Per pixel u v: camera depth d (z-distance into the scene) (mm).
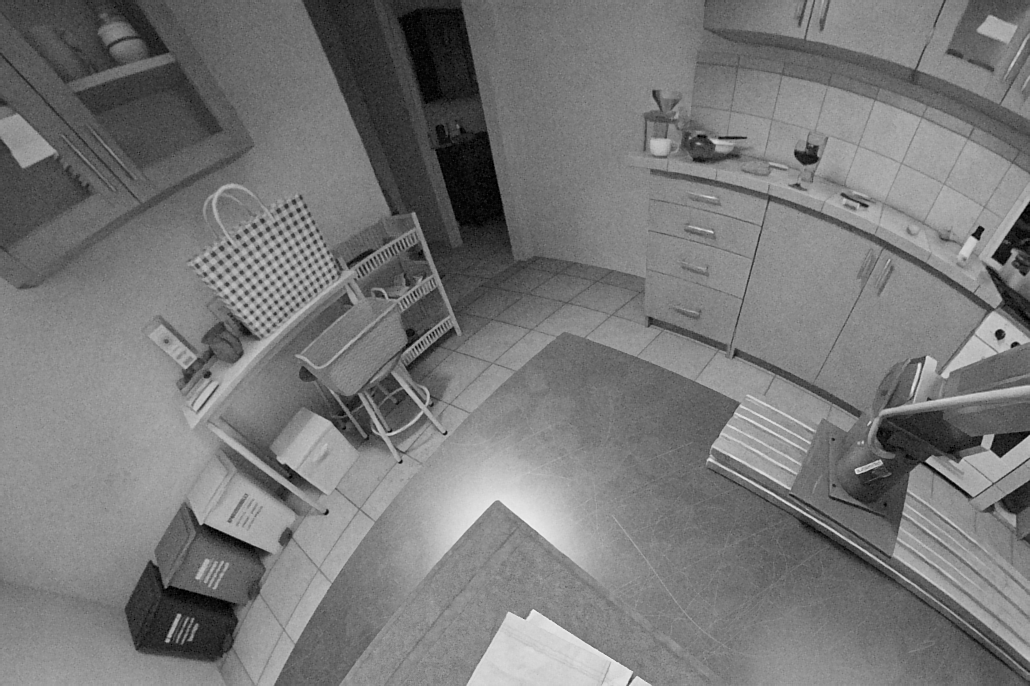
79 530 421
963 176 601
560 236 1815
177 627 742
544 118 1039
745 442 377
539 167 1350
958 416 176
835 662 338
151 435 593
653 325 1701
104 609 535
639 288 1848
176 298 471
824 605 358
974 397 116
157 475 667
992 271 795
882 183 813
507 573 354
